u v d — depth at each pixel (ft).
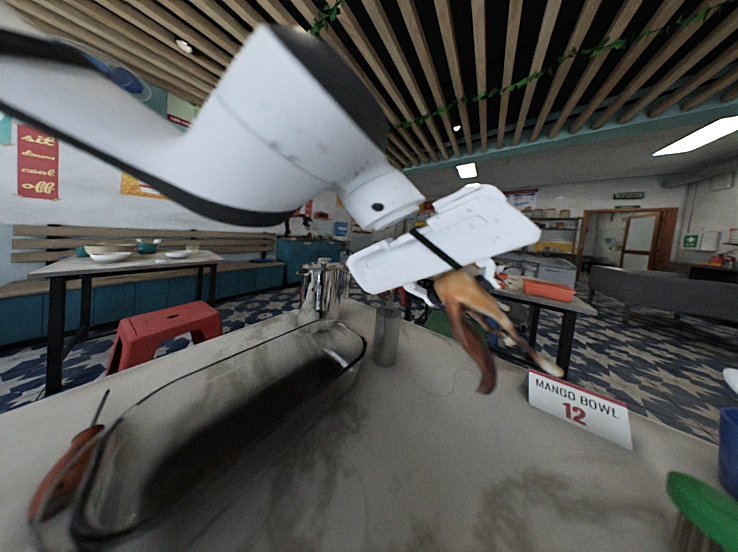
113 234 4.301
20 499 0.441
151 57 3.805
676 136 6.636
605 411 0.685
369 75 4.838
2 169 3.339
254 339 1.121
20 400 2.228
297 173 0.356
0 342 2.940
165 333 2.225
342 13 2.813
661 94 4.127
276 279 6.749
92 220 4.149
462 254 0.531
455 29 3.656
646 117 4.666
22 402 2.206
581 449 0.622
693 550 0.398
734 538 0.348
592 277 7.212
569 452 0.611
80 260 2.863
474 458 0.578
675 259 9.647
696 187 9.110
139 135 0.324
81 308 3.274
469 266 0.709
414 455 0.577
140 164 0.332
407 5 2.669
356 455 0.568
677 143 6.938
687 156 7.967
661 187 10.001
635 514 0.477
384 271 0.639
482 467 0.557
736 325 5.967
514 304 5.757
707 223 8.450
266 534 0.412
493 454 0.592
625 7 2.547
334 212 10.498
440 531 0.431
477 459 0.576
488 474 0.541
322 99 0.260
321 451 0.573
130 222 4.589
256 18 2.996
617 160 8.710
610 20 3.363
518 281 3.236
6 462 0.505
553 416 0.735
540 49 3.165
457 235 0.534
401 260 0.608
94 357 2.980
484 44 3.139
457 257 0.537
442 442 0.618
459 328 0.474
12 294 2.948
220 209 0.388
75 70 0.289
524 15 3.365
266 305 5.356
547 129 5.857
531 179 12.006
